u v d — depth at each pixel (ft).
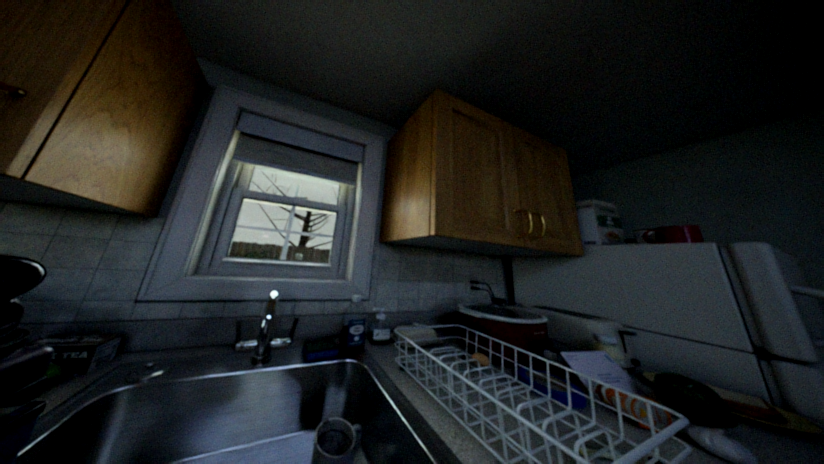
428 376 1.430
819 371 1.368
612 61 1.963
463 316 2.109
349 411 1.528
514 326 1.770
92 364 1.284
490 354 1.653
